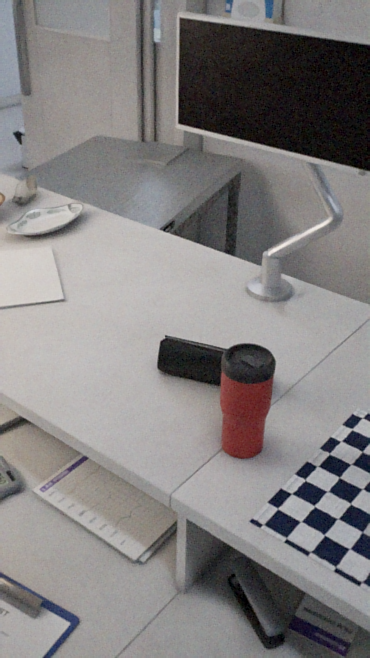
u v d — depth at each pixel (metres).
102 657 1.107
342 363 1.364
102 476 1.428
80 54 3.518
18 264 1.679
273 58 1.309
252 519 1.022
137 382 1.300
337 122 1.280
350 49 1.211
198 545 1.187
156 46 3.324
